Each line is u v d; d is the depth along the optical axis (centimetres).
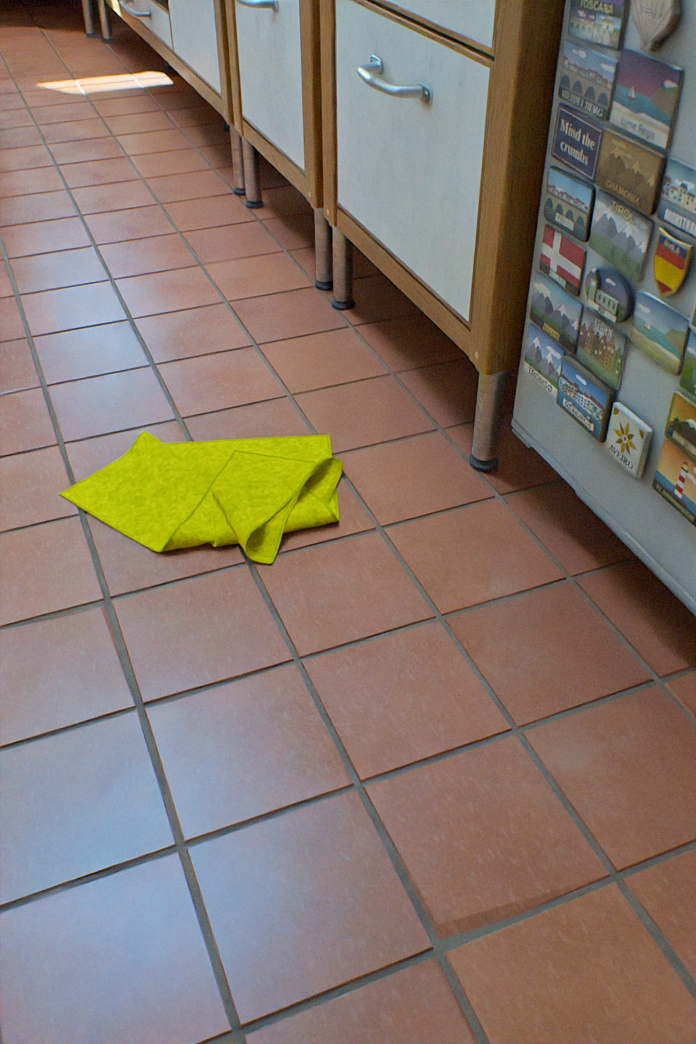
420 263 116.0
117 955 69.6
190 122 227.7
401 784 81.0
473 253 102.8
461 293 107.7
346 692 89.0
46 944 70.2
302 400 129.3
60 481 115.1
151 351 140.2
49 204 186.4
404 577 101.4
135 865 75.4
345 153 129.9
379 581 100.9
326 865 75.1
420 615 96.9
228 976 68.3
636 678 90.2
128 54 279.9
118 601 98.7
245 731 85.5
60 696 88.8
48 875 74.6
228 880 74.2
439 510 110.4
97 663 92.0
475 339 106.5
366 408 127.7
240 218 180.3
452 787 80.7
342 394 130.5
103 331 145.1
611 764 82.5
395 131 113.5
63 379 134.0
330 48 125.1
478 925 71.4
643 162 76.0
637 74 74.7
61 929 71.1
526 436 106.2
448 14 95.5
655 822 78.0
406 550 104.8
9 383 133.2
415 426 124.2
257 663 91.9
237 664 91.8
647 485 87.2
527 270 99.8
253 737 84.9
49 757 83.4
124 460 118.1
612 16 75.8
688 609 97.4
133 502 111.5
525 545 105.4
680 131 72.2
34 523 108.8
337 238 143.0
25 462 118.2
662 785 80.8
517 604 98.1
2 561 103.7
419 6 100.7
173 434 123.0
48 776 81.8
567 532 107.1
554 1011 66.3
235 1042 65.0
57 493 113.2
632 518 90.7
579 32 80.1
